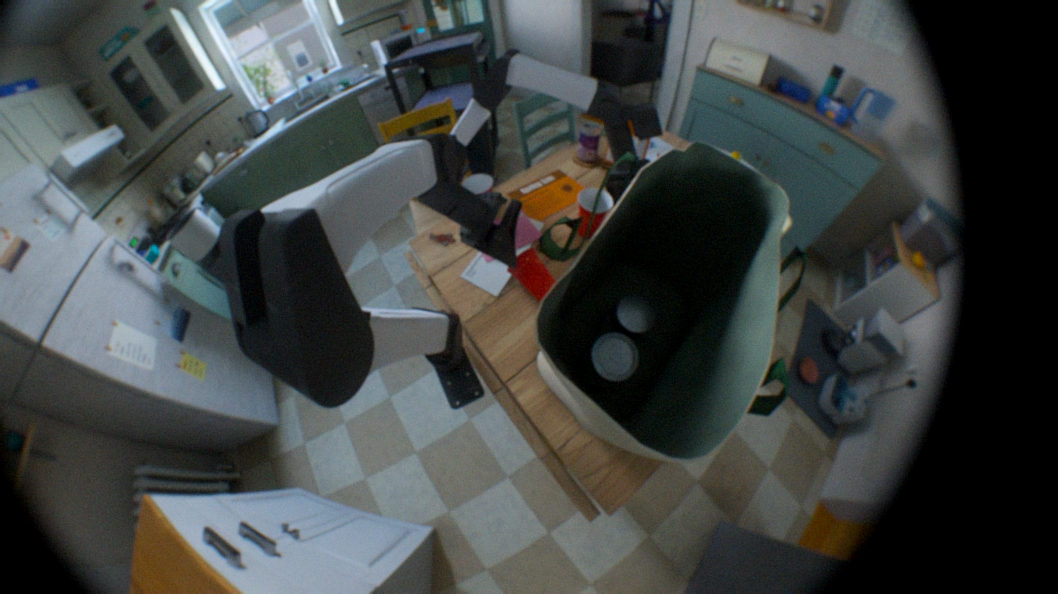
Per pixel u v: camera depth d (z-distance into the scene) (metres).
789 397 0.495
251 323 0.128
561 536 0.557
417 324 0.278
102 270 0.452
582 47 1.866
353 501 0.771
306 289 0.111
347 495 0.791
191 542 0.191
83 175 0.592
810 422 0.367
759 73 0.663
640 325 0.318
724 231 0.296
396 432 0.975
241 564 0.212
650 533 0.452
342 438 0.982
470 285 0.562
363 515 0.698
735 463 0.473
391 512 0.730
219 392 0.790
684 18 0.979
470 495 0.745
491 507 0.698
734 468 0.463
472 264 0.595
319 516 0.603
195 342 0.813
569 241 0.265
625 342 0.309
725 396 0.134
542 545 0.550
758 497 0.329
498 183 1.944
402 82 1.886
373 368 0.186
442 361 0.399
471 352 0.492
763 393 0.580
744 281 0.189
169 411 0.543
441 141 0.298
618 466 0.269
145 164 1.314
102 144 0.632
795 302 0.716
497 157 2.188
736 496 0.386
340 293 0.134
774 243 0.139
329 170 2.019
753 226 0.235
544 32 2.094
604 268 0.443
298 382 0.111
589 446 0.305
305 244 0.110
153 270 0.698
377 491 0.799
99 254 0.455
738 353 0.148
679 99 1.393
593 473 0.274
